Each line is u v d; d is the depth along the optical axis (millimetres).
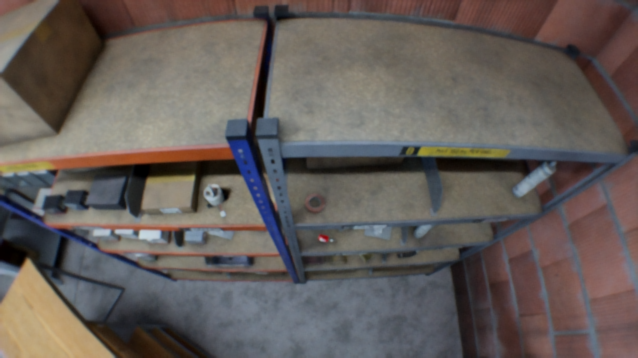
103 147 485
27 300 970
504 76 643
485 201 972
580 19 660
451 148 531
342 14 728
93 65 604
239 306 1976
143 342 1393
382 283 2110
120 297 1911
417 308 2031
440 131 538
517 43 734
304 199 940
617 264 742
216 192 871
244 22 680
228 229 905
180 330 1856
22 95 381
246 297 2010
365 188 969
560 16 667
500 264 1509
